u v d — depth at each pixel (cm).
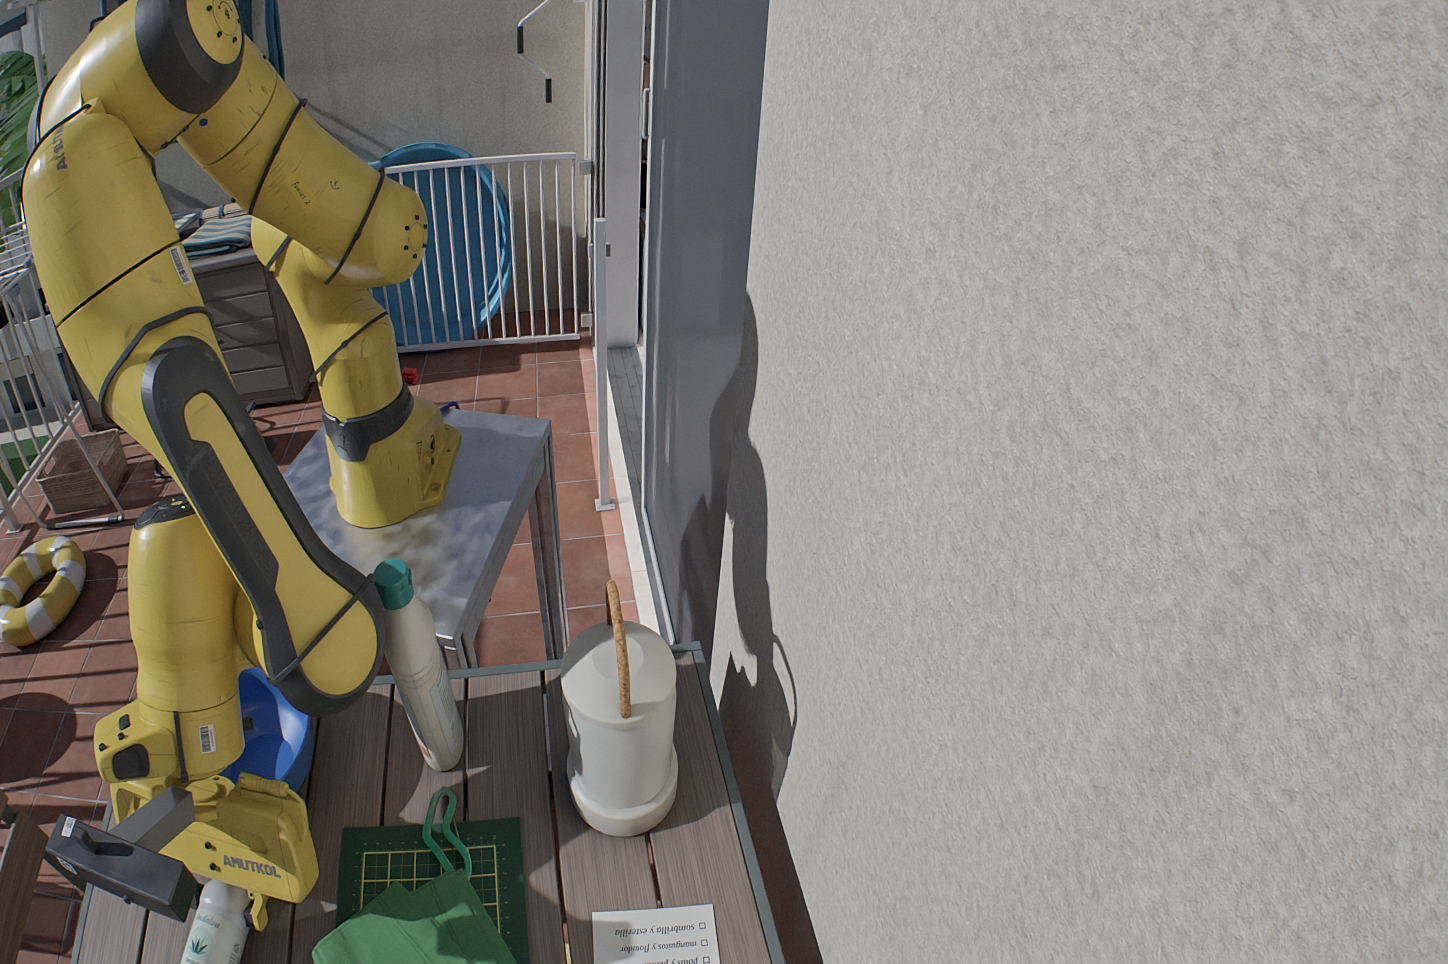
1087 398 20.7
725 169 88.3
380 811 54.3
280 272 64.5
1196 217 14.9
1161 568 17.6
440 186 264.1
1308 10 9.4
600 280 166.5
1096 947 19.4
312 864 42.5
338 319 69.3
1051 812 22.9
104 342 29.9
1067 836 21.8
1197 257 15.2
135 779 33.7
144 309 31.4
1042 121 20.9
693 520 128.8
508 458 93.0
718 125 89.7
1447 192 7.0
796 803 55.5
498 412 241.2
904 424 34.1
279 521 37.4
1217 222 14.2
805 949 54.3
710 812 57.8
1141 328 17.8
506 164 268.8
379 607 44.0
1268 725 13.2
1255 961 12.2
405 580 49.0
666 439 153.0
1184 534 16.6
